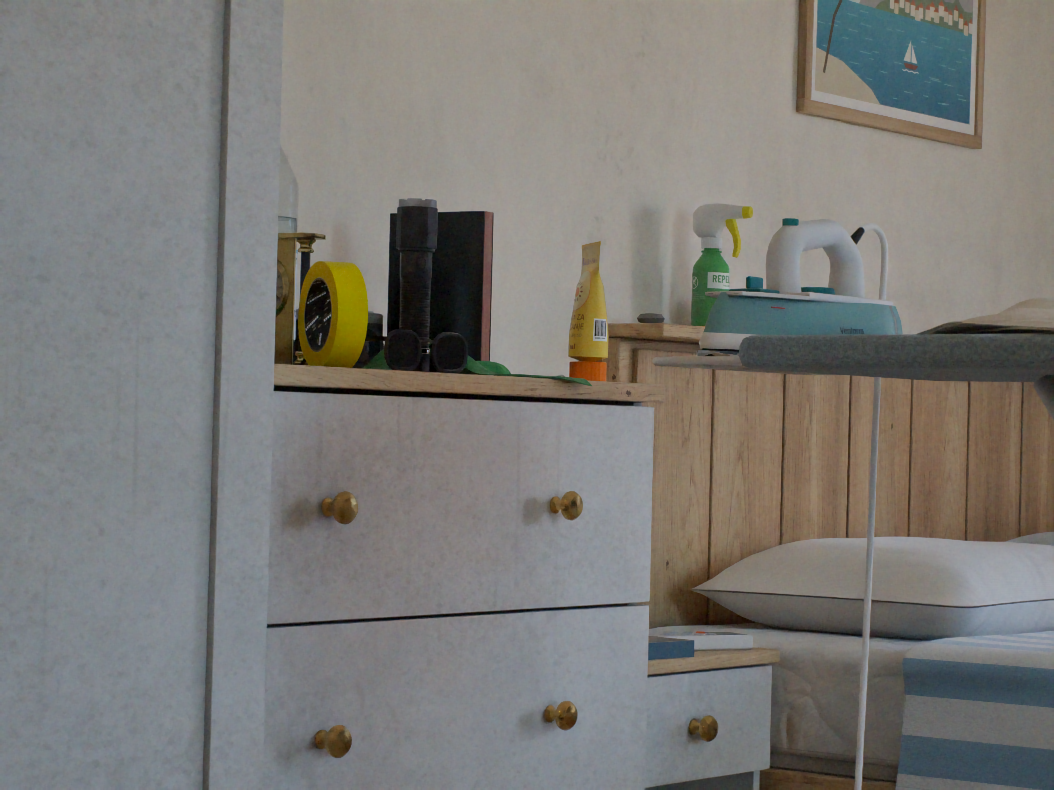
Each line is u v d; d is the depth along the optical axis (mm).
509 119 3667
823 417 4223
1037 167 4918
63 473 2241
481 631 2923
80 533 2257
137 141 2305
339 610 2737
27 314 2208
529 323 3707
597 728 3096
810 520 4195
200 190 2367
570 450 3049
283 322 2982
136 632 2310
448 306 3260
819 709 3606
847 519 4290
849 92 4364
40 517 2222
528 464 2987
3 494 2190
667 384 3878
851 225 4393
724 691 3481
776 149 4209
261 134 2417
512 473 2964
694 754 3427
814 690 3613
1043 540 4464
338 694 2737
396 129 3478
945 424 4538
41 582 2223
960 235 4688
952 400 4556
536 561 3000
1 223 2185
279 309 2983
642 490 3163
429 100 3530
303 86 3335
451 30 3566
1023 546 3967
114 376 2286
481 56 3617
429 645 2852
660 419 3865
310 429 2699
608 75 3850
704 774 3445
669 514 3885
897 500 4411
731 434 4014
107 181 2278
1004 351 2182
